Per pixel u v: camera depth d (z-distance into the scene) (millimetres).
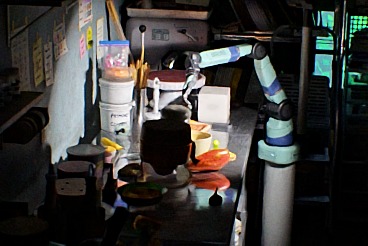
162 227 3465
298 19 6318
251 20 5864
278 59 6421
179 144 3751
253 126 4891
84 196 3217
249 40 4858
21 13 3608
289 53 6401
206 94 4904
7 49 3460
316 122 6016
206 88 5033
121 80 4713
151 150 3755
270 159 5031
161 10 5405
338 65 6321
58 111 4251
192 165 4092
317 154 5822
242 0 5889
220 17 6401
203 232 3427
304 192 6617
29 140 3477
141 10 5417
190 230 3443
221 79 5966
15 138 3436
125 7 5721
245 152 4423
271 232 5153
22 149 3722
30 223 2743
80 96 4666
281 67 6432
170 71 5332
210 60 4688
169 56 5606
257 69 4911
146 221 3323
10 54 3500
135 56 5541
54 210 3214
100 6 5012
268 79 4903
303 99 5138
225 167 4190
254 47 4798
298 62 6390
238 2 5886
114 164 4194
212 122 4937
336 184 6477
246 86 5949
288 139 5024
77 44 4542
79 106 4656
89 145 4080
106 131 4721
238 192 3871
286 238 5168
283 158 4992
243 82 5948
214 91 4969
